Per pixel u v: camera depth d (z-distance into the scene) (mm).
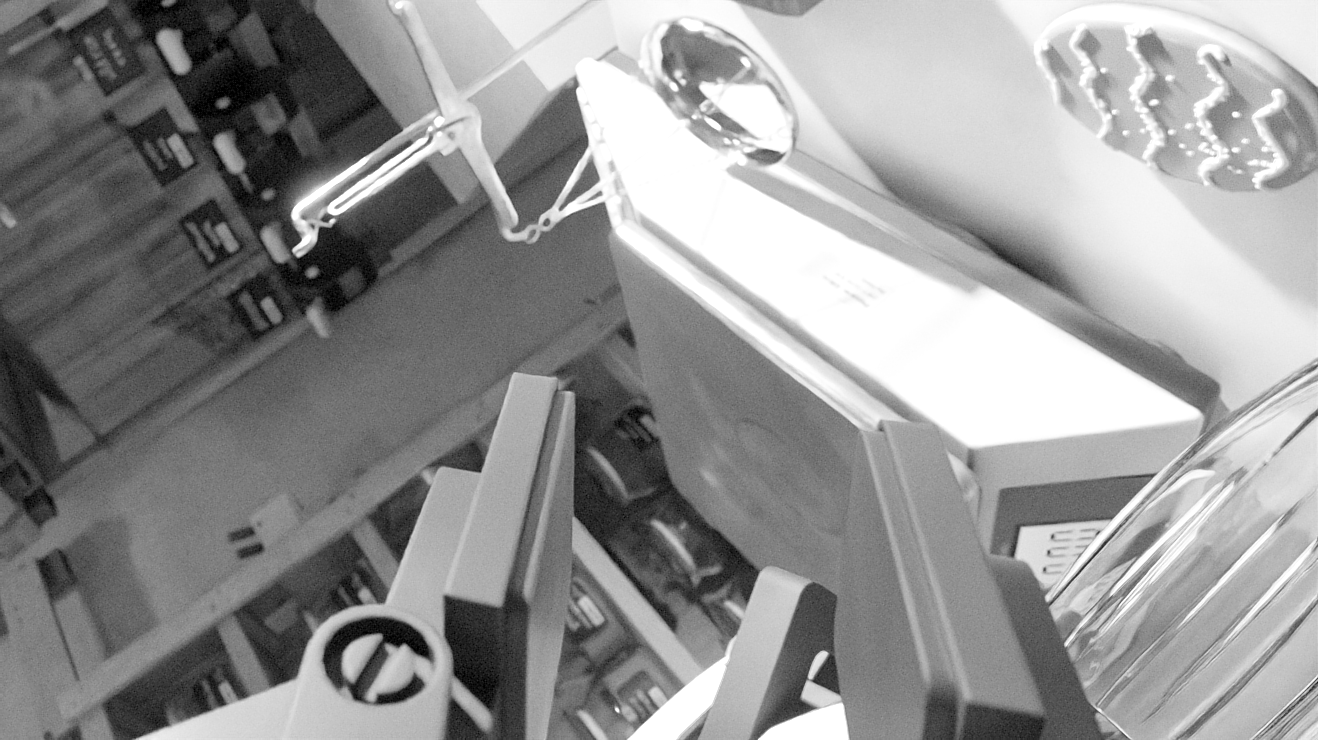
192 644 1607
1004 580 85
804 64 555
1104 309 450
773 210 548
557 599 104
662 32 564
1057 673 75
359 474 1624
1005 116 444
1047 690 74
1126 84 364
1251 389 397
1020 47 416
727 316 517
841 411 457
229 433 2112
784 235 533
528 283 2124
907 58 480
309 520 1560
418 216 2350
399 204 2395
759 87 520
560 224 2201
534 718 89
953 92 465
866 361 462
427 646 80
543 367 1609
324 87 2297
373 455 1969
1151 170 388
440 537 99
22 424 1975
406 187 2424
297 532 1553
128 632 1875
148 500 2062
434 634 80
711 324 534
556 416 107
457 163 1184
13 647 1927
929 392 438
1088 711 71
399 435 1980
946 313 463
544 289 2101
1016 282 463
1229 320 390
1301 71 314
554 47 839
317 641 81
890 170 537
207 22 1471
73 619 1929
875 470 93
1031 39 408
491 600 80
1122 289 434
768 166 536
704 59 548
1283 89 313
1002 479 425
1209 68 329
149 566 1958
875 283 490
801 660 216
